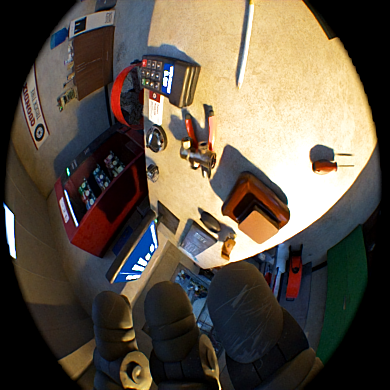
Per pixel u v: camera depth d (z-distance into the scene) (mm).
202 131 275
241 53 126
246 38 98
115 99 773
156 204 723
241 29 93
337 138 72
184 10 97
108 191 982
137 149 1692
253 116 188
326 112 74
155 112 299
